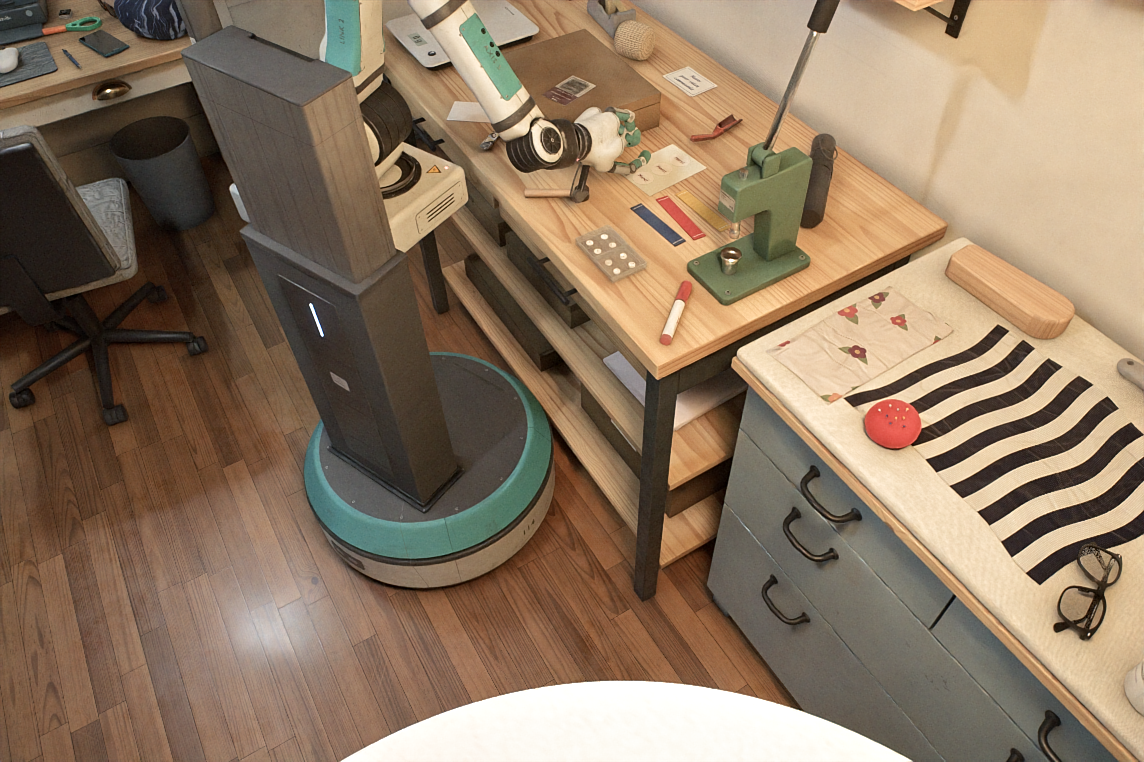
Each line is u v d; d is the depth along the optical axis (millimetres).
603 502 2148
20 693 1867
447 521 1827
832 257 1398
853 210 1477
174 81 2338
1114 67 1119
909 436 1116
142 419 2368
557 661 1880
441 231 2871
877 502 1116
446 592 1997
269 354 2518
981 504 1082
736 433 1698
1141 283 1212
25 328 2620
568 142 1292
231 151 1312
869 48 1466
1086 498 1083
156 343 2561
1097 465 1115
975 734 1194
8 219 1828
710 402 1737
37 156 1750
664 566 1887
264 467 2249
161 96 2993
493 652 1898
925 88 1399
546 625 1936
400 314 1462
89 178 3031
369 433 1733
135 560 2076
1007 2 1211
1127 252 1211
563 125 1289
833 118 1614
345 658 1899
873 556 1232
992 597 1000
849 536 1267
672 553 1892
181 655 1914
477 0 1976
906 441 1117
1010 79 1258
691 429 1708
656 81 1773
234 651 1917
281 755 1765
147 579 2042
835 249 1411
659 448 1494
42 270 1957
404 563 1850
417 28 1895
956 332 1280
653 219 1472
